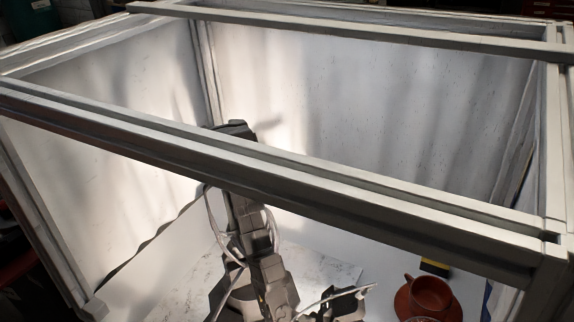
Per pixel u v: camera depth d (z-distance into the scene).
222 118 1.192
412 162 0.978
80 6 4.495
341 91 0.981
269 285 0.604
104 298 0.943
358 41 0.891
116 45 0.862
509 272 0.274
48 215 0.760
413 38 0.592
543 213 0.287
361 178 0.327
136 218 1.046
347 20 0.819
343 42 0.909
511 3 5.038
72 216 0.869
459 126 0.871
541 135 0.393
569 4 3.447
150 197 1.080
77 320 1.138
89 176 0.877
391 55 0.860
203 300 0.914
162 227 2.316
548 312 0.286
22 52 0.651
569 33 0.619
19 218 0.744
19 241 0.876
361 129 1.004
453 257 0.290
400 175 1.031
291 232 1.103
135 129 0.412
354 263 1.003
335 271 0.969
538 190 0.344
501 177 0.837
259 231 0.649
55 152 0.797
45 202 0.801
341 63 0.939
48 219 0.762
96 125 0.433
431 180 0.989
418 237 0.303
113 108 0.456
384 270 0.981
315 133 1.088
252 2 0.903
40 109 0.476
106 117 0.438
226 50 1.073
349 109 0.997
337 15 0.832
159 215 1.127
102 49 0.838
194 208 1.204
